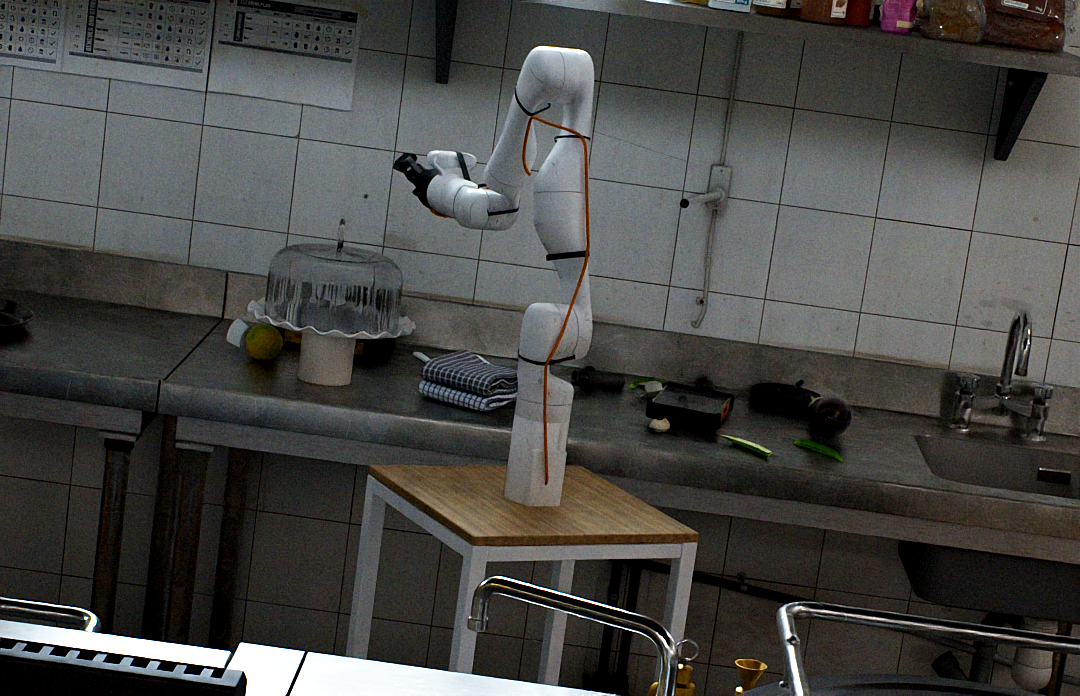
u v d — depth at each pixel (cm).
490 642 518.0
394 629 518.1
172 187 501.2
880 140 494.8
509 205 414.9
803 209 498.0
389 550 514.8
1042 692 506.9
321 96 496.2
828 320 502.3
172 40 495.1
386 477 402.6
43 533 516.4
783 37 491.4
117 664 212.8
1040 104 492.4
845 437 470.2
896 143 494.8
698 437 452.7
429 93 495.8
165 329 483.8
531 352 392.9
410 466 411.6
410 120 497.0
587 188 394.0
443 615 517.2
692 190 497.9
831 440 465.8
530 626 517.0
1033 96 466.3
